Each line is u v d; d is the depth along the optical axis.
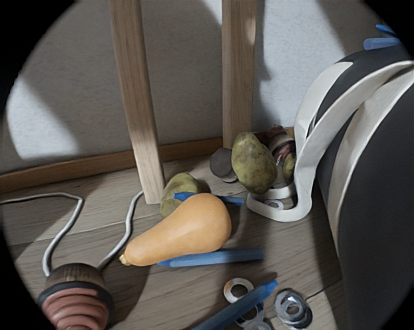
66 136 0.365
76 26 0.290
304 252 0.228
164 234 0.193
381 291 0.073
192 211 0.199
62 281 0.133
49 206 0.310
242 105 0.353
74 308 0.119
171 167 0.433
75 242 0.242
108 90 0.360
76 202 0.321
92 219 0.284
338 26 0.478
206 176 0.395
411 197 0.070
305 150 0.180
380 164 0.101
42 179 0.367
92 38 0.310
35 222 0.272
